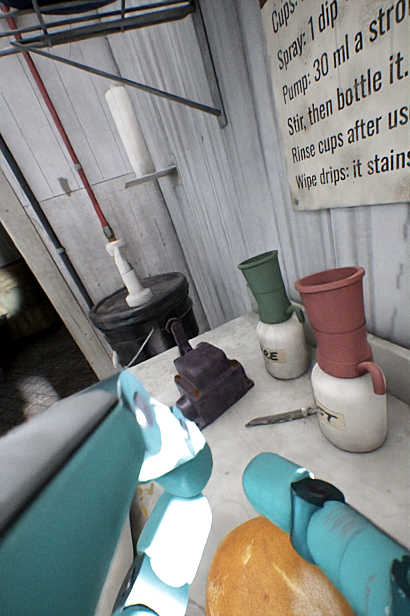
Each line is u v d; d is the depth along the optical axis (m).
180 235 1.136
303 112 0.289
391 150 0.223
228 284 0.798
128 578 0.078
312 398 0.348
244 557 0.178
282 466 0.094
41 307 3.868
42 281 1.075
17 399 2.475
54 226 1.036
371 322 0.329
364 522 0.069
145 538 0.083
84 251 1.098
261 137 0.377
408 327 0.283
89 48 0.909
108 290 1.179
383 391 0.204
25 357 3.449
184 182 0.783
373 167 0.243
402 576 0.053
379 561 0.058
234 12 0.327
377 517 0.219
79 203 1.040
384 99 0.213
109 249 0.631
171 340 0.711
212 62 0.407
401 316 0.285
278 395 0.371
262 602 0.156
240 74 0.363
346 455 0.271
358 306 0.217
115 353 0.825
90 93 0.947
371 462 0.258
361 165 0.253
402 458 0.252
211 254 0.831
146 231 1.156
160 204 1.141
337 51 0.231
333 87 0.247
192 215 0.852
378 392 0.205
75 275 1.049
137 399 0.050
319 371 0.263
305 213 0.358
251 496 0.095
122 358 0.747
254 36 0.313
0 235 4.183
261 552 0.177
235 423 0.351
